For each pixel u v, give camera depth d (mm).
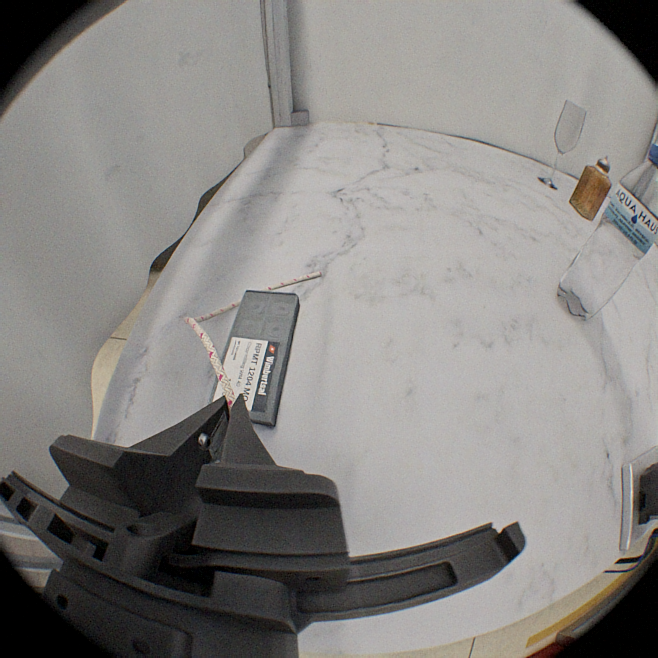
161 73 157
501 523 114
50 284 123
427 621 79
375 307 213
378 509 129
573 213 350
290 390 174
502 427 153
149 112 162
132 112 143
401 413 164
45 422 98
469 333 198
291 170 363
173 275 238
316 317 207
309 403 169
